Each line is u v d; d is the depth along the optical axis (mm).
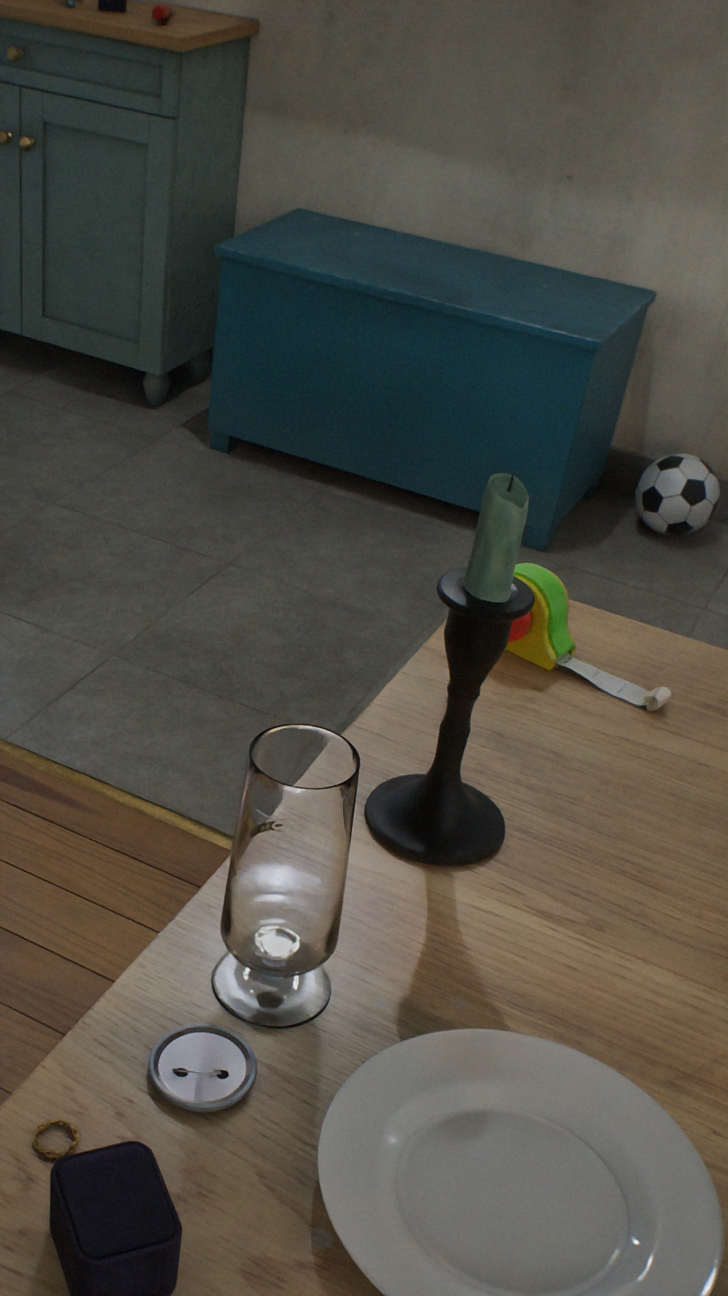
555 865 917
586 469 3000
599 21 2763
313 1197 695
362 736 1018
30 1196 683
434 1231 678
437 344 2827
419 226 3148
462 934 857
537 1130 732
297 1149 718
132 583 2713
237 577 2764
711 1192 692
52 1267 653
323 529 2958
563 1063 755
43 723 2318
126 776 2220
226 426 3176
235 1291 650
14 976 1854
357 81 3055
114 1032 772
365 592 2755
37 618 2582
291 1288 654
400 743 1014
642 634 1168
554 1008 813
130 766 2242
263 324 3000
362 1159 696
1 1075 1719
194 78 2971
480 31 2881
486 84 2926
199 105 3027
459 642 841
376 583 2788
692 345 2984
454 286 2849
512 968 836
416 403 2915
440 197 3092
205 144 3106
